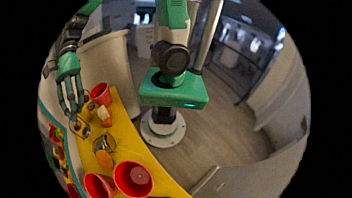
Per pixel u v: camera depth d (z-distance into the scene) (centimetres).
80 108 12.7
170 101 32.9
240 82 197.6
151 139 77.3
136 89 118.3
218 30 416.8
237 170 37.4
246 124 110.1
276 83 69.4
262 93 105.4
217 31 437.1
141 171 22.0
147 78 34.7
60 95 6.5
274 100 76.9
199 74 41.9
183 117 102.3
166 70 25.9
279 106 57.0
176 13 12.3
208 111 113.3
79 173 10.4
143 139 80.3
